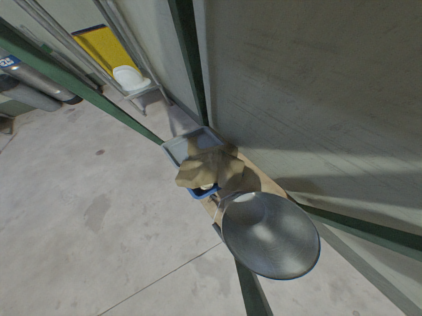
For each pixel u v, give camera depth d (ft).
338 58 0.402
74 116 3.718
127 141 2.946
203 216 1.940
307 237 0.709
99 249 1.874
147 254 1.773
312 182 0.971
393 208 0.601
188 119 3.089
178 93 2.419
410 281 0.862
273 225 1.016
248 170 1.476
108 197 2.282
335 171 0.723
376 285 1.330
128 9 1.506
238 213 1.247
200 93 1.166
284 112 0.721
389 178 0.525
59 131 3.434
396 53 0.316
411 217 0.563
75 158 2.860
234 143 1.819
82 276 1.730
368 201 0.685
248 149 1.549
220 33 0.695
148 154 2.678
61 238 2.015
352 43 0.360
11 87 3.035
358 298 1.354
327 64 0.433
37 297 1.670
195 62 0.864
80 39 1.996
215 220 1.249
